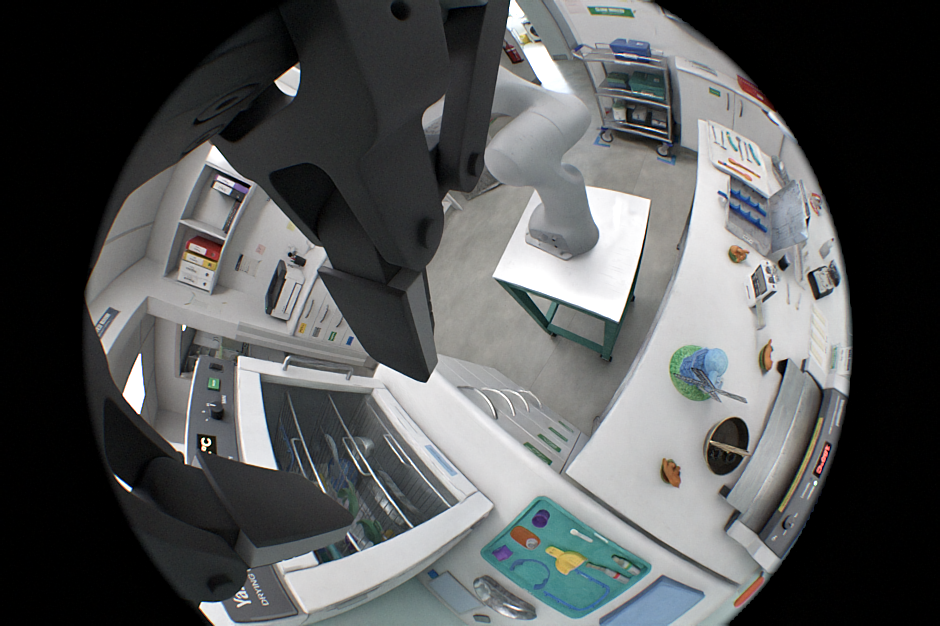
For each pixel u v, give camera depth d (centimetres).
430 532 28.6
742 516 11.5
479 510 38.9
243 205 94.0
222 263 112.1
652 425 32.6
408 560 21.7
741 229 22.0
